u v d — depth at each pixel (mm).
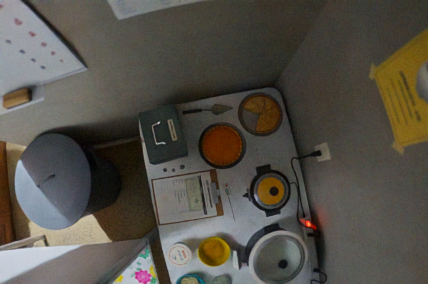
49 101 909
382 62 493
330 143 862
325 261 1030
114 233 1810
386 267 579
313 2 639
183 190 1144
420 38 376
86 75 808
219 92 1309
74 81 822
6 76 629
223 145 1153
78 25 545
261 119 1163
